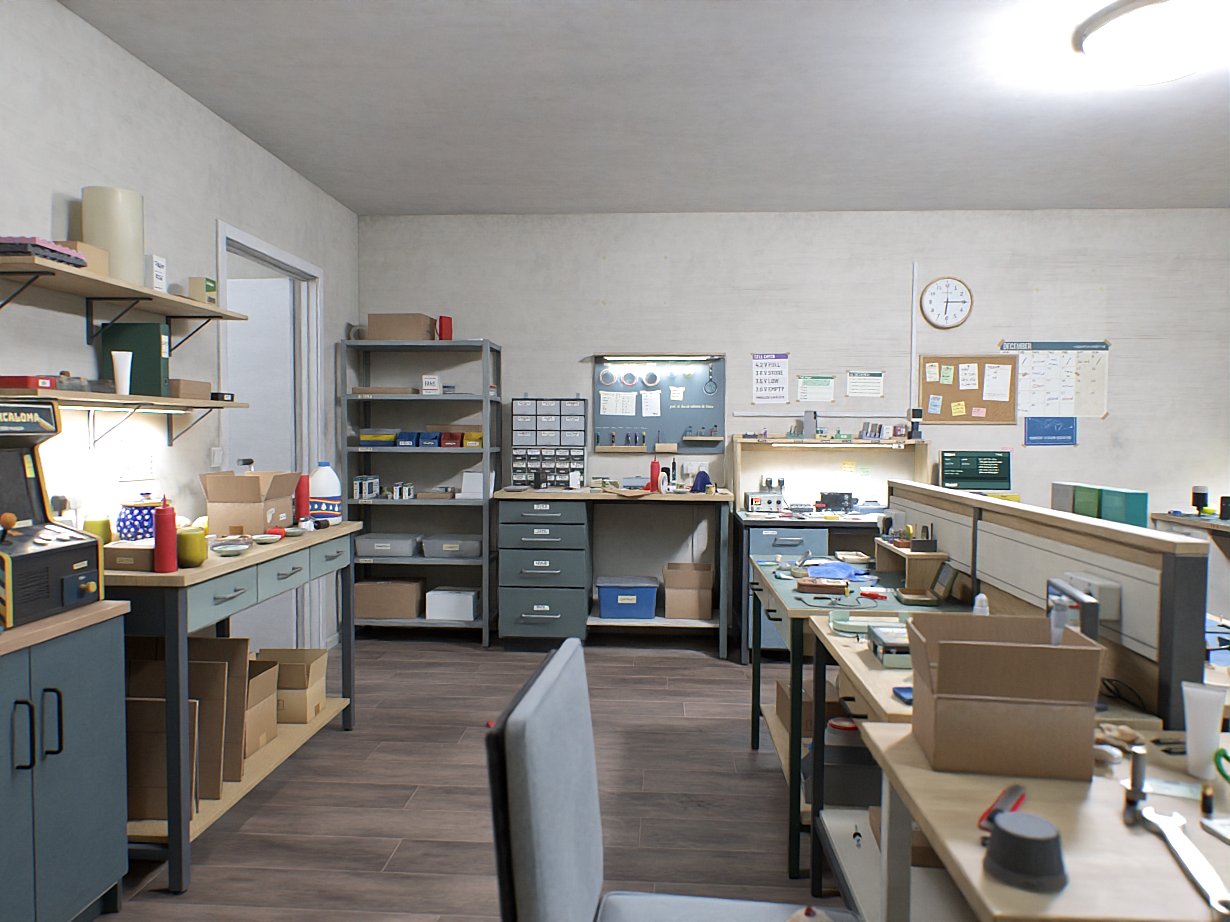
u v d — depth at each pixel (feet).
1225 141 12.303
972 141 12.372
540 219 16.683
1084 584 5.408
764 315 16.501
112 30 9.087
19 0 7.974
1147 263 16.035
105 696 6.764
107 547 7.355
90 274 7.768
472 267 16.802
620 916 4.429
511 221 16.718
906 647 5.764
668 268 16.574
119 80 9.449
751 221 16.441
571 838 3.953
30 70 8.120
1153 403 16.135
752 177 14.195
